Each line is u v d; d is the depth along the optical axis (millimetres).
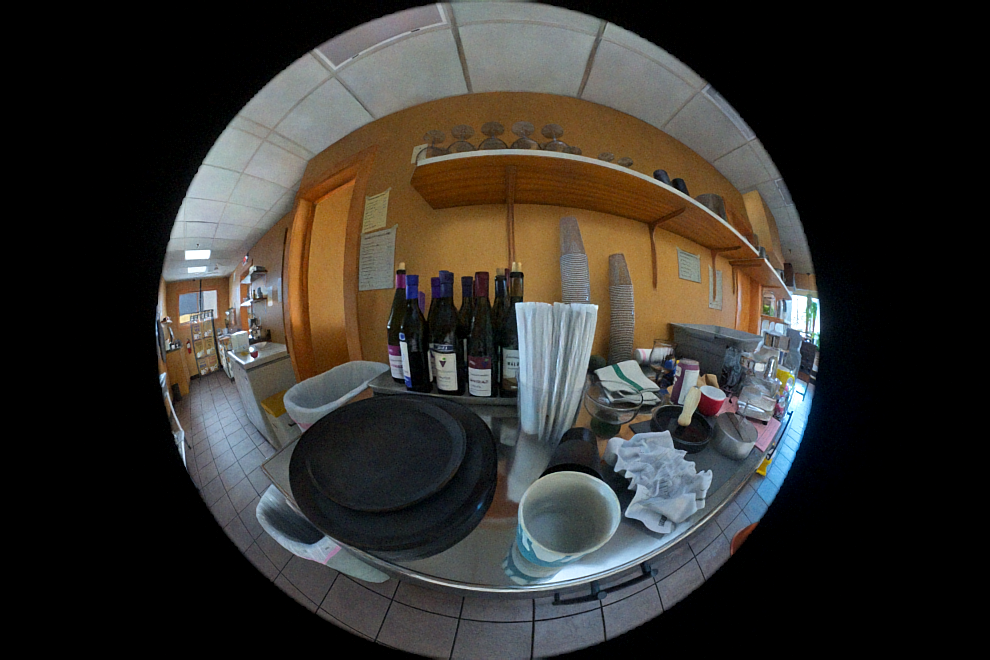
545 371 250
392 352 488
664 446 188
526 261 632
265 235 1155
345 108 322
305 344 920
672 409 270
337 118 366
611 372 498
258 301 1284
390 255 670
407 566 72
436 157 340
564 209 581
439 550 100
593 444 194
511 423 348
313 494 109
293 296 798
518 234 618
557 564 60
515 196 540
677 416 249
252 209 595
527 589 53
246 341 851
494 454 236
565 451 185
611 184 369
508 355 402
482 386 414
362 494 141
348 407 320
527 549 75
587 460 157
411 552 91
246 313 1631
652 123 346
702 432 171
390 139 561
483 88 430
